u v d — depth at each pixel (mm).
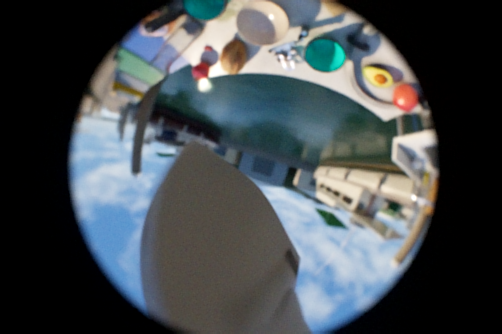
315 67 152
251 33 112
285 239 51
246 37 119
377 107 148
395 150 155
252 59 234
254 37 122
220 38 140
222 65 221
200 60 240
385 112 142
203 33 109
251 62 251
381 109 149
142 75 294
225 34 126
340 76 166
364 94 152
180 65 329
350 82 152
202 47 170
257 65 262
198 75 274
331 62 122
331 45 84
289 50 158
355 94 192
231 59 196
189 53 188
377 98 130
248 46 175
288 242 51
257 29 101
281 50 169
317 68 152
